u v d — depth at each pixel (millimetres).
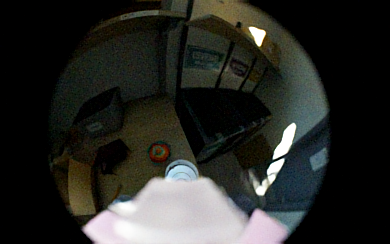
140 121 384
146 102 463
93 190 146
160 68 344
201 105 738
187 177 124
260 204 850
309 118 236
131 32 131
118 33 87
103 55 154
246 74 576
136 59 283
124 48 196
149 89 481
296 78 250
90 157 225
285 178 605
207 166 1199
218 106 655
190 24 162
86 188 104
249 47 233
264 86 687
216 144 603
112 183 210
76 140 204
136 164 277
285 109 518
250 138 1133
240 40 195
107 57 178
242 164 1220
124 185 222
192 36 266
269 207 685
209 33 257
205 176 1114
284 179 619
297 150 466
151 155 292
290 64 233
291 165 540
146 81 424
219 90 665
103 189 181
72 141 188
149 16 51
